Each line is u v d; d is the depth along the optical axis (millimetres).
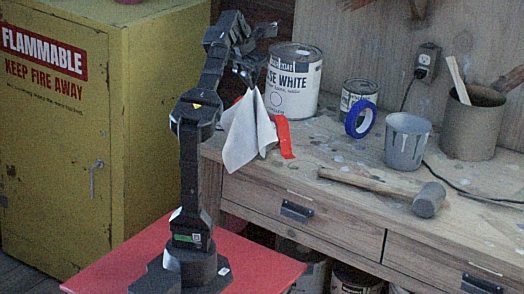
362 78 2380
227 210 2256
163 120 2691
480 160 2222
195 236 1858
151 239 2048
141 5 2576
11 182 2939
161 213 2862
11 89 2745
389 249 1994
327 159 2157
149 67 2534
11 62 2692
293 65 2278
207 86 1773
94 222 2763
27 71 2665
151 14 2510
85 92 2550
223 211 2293
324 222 2077
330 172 2044
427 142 2304
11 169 2910
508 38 2194
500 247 1843
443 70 2329
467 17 2234
